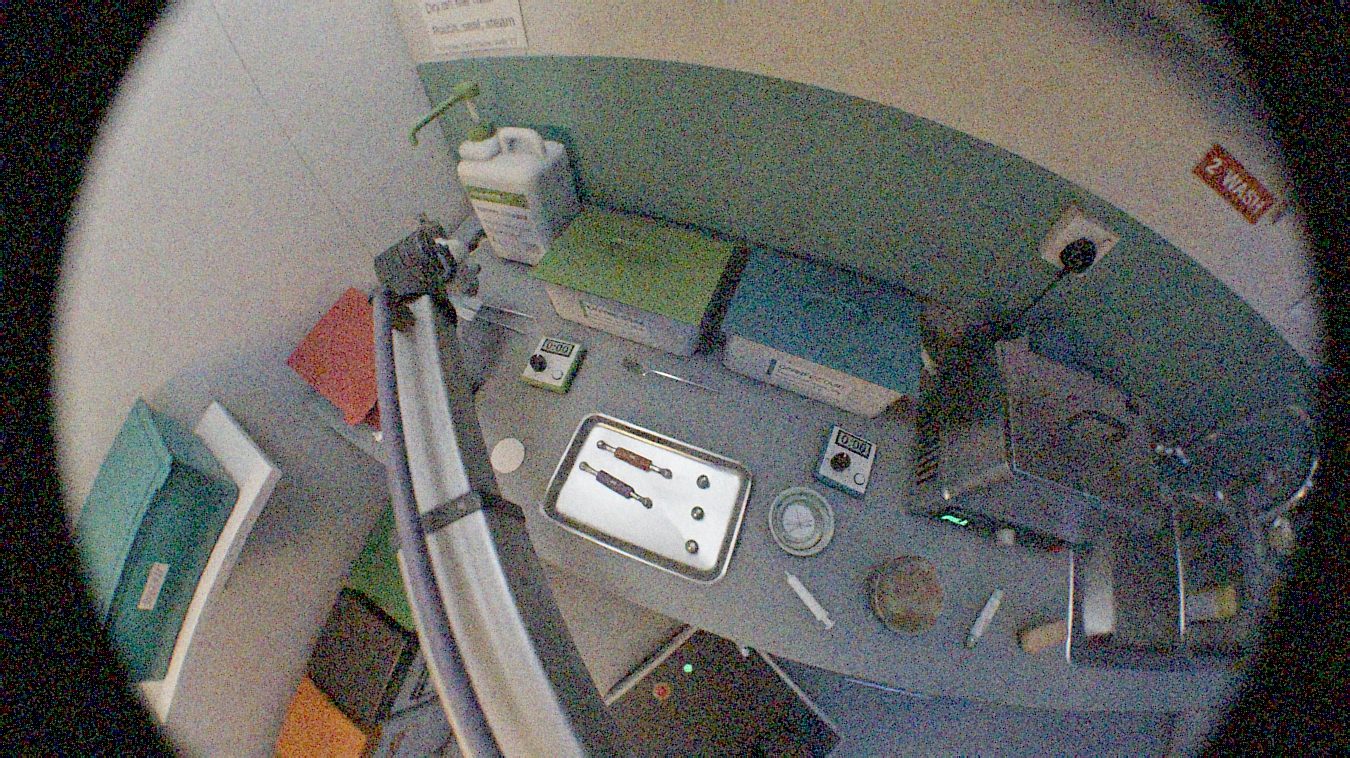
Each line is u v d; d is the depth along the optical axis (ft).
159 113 0.622
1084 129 0.980
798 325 1.714
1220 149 0.643
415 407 0.864
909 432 1.865
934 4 0.924
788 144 1.634
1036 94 0.991
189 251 0.991
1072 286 1.521
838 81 1.316
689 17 1.285
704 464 1.760
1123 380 1.756
